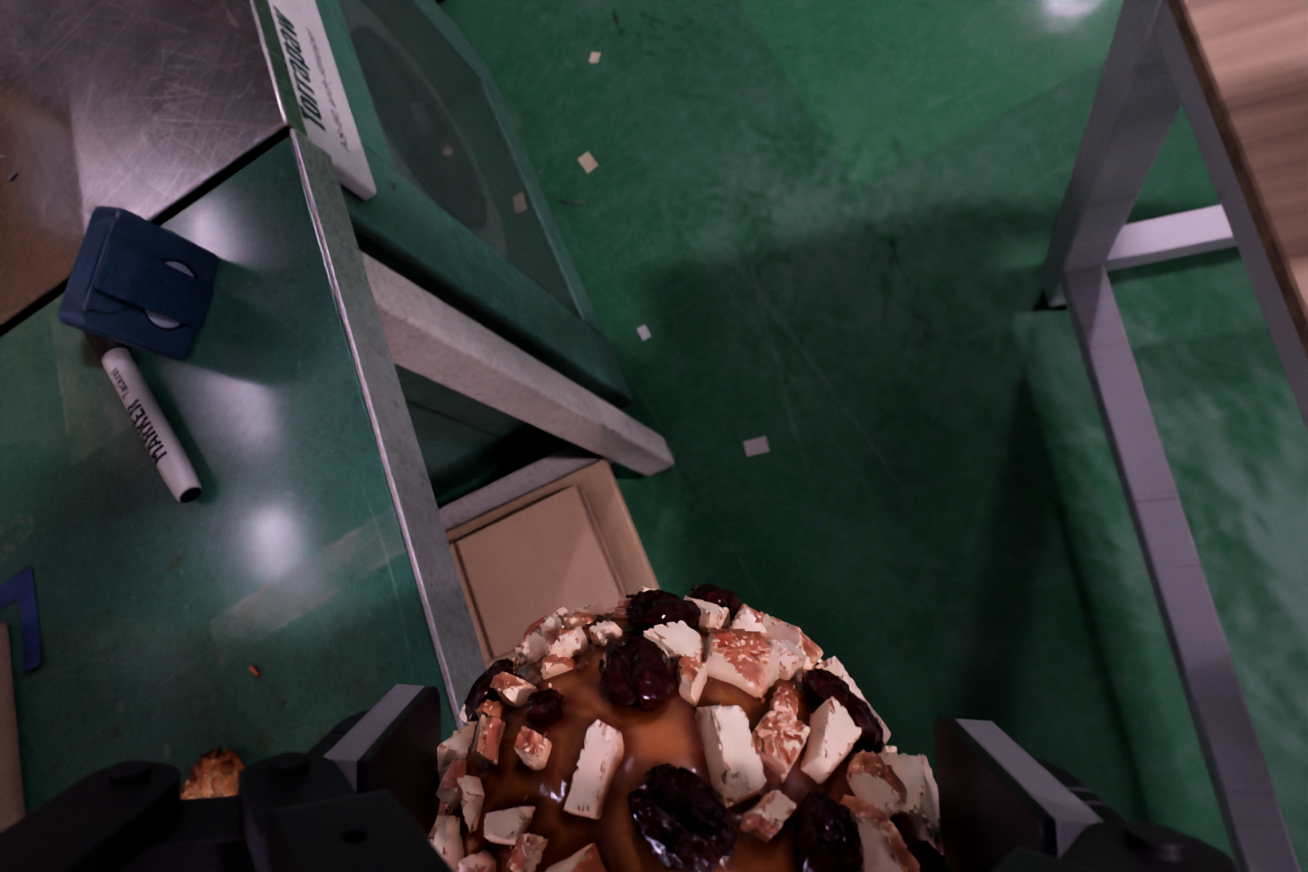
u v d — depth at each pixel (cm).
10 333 49.5
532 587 88.9
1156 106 56.0
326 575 34.9
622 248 121.6
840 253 107.3
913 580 94.2
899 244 104.3
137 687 38.0
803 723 12.2
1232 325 87.2
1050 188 98.3
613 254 122.0
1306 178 39.3
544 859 11.9
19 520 44.8
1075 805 9.7
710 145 119.6
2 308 50.6
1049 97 100.9
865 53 112.7
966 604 91.3
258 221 42.4
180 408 41.4
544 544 89.5
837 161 110.6
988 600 90.5
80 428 44.4
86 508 42.6
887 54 111.3
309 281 39.7
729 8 124.0
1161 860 8.3
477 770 13.7
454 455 99.1
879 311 103.3
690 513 107.3
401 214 61.5
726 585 103.1
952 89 106.3
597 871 11.4
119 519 41.3
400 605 33.0
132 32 51.9
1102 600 86.1
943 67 107.5
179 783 10.3
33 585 42.8
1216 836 77.8
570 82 133.5
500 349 66.7
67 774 38.5
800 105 115.0
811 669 15.1
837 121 112.0
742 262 112.9
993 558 91.3
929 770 13.6
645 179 122.9
